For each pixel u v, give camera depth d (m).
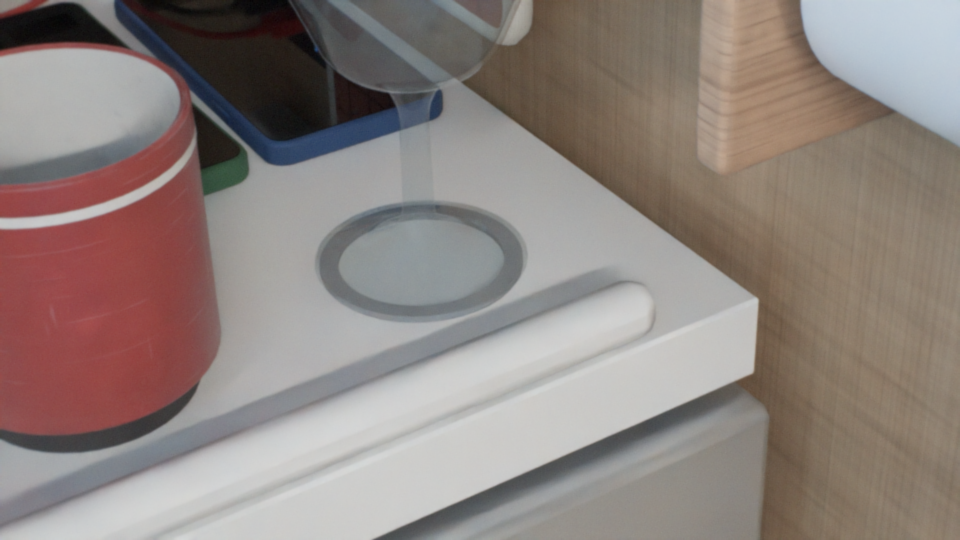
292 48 0.715
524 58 0.710
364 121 0.668
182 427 0.540
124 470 0.524
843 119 0.435
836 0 0.385
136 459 0.528
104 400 0.514
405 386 0.525
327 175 0.655
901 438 0.585
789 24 0.410
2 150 0.549
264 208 0.638
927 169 0.533
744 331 0.589
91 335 0.501
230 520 0.507
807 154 0.579
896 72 0.378
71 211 0.479
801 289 0.604
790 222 0.598
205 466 0.498
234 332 0.578
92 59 0.539
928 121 0.382
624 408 0.575
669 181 0.651
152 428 0.536
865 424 0.598
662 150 0.648
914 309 0.558
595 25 0.659
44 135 0.553
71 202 0.478
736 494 0.607
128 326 0.505
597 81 0.670
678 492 0.590
